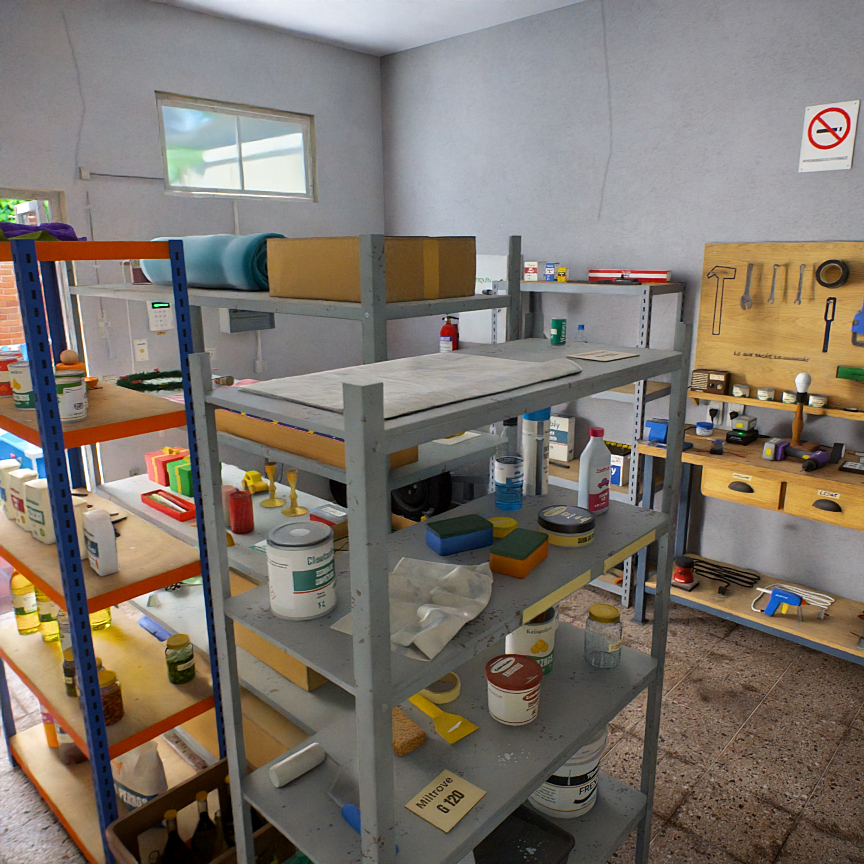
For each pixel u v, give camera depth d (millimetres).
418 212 4577
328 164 4398
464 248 1653
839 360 3049
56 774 2351
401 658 1027
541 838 1574
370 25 3910
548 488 1742
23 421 1740
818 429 3186
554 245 3935
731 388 3387
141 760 2063
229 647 1231
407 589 1210
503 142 4035
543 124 3839
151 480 2657
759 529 3455
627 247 3644
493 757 1344
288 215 4250
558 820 1681
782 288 3149
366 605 896
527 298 4126
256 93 3967
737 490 2970
